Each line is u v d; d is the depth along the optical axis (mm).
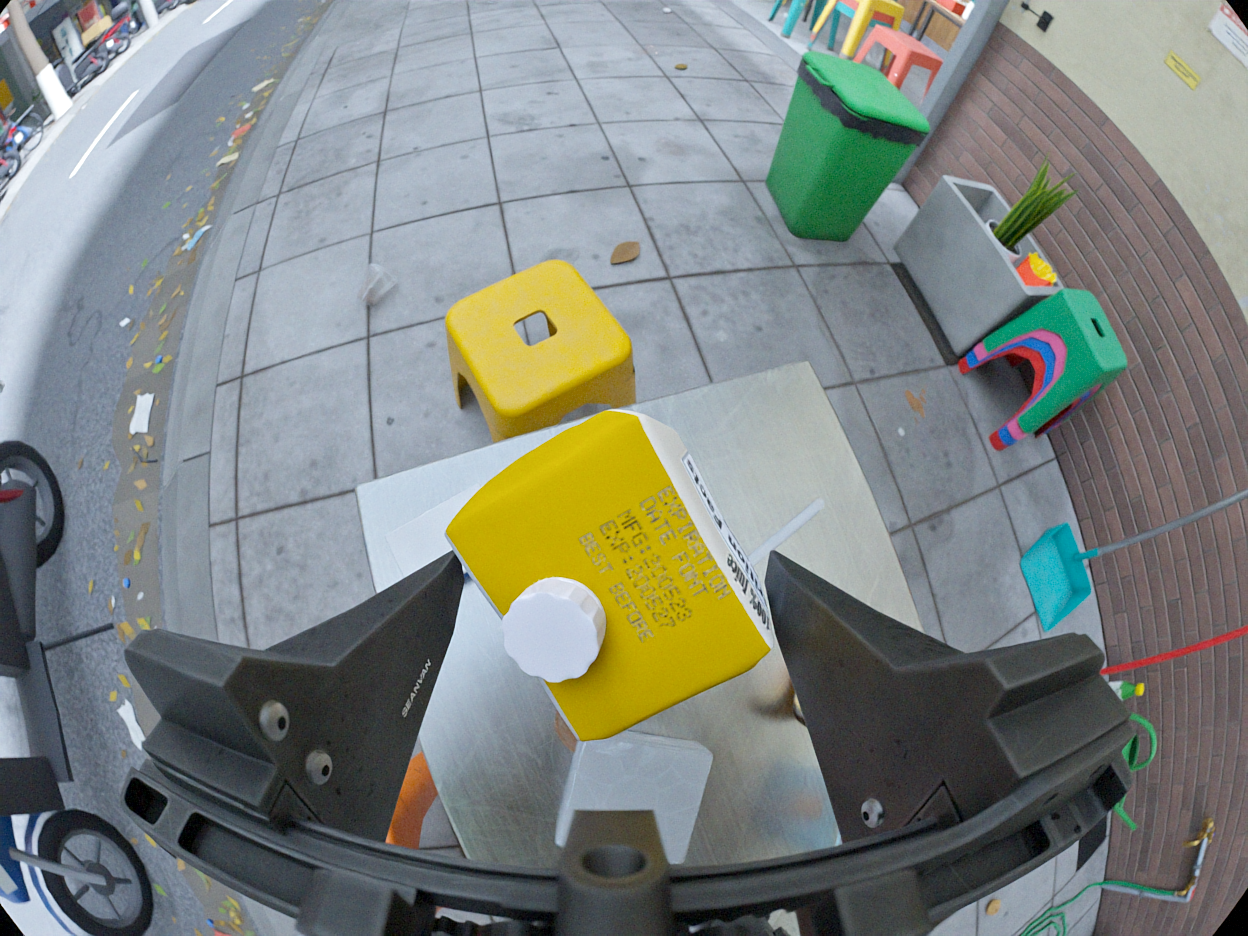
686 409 507
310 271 1184
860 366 1225
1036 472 1183
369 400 1069
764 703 412
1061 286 1010
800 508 481
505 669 404
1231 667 429
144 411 1095
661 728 398
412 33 1819
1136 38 327
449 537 109
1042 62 710
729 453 494
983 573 1052
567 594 98
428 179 1339
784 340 1224
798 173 1227
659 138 1498
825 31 2310
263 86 1819
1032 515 1128
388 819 76
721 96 1671
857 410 1174
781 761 392
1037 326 948
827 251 1371
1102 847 703
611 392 845
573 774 339
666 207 1359
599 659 107
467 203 1306
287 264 1189
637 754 345
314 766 56
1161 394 750
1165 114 394
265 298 1142
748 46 1958
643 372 1151
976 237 1059
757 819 370
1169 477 752
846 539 474
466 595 424
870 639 77
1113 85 514
